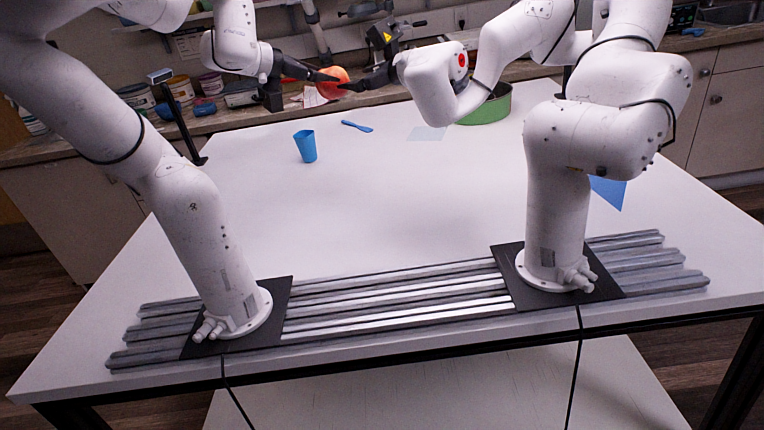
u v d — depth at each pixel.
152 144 0.554
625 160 0.509
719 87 1.937
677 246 0.792
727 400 0.900
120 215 2.121
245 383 0.770
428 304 0.764
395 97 1.831
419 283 0.819
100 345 0.814
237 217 1.153
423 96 0.747
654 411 1.166
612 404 1.201
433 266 0.817
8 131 2.470
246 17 0.753
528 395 1.263
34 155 1.900
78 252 2.236
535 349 1.393
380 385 1.371
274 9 2.189
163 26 0.629
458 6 2.184
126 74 2.334
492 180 1.104
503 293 0.757
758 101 1.984
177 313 0.839
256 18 2.208
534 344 0.744
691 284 0.679
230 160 1.513
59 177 1.988
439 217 0.999
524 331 0.708
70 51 2.254
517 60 1.941
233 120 1.856
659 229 0.840
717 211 0.859
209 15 1.974
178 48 2.269
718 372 1.464
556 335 0.740
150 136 0.553
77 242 2.200
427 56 0.734
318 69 1.037
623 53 0.578
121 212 2.111
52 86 0.460
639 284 0.698
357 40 2.251
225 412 1.378
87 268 2.299
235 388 1.451
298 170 1.349
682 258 0.728
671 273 0.700
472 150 1.272
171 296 0.907
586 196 0.621
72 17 0.452
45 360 0.803
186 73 2.346
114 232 2.176
